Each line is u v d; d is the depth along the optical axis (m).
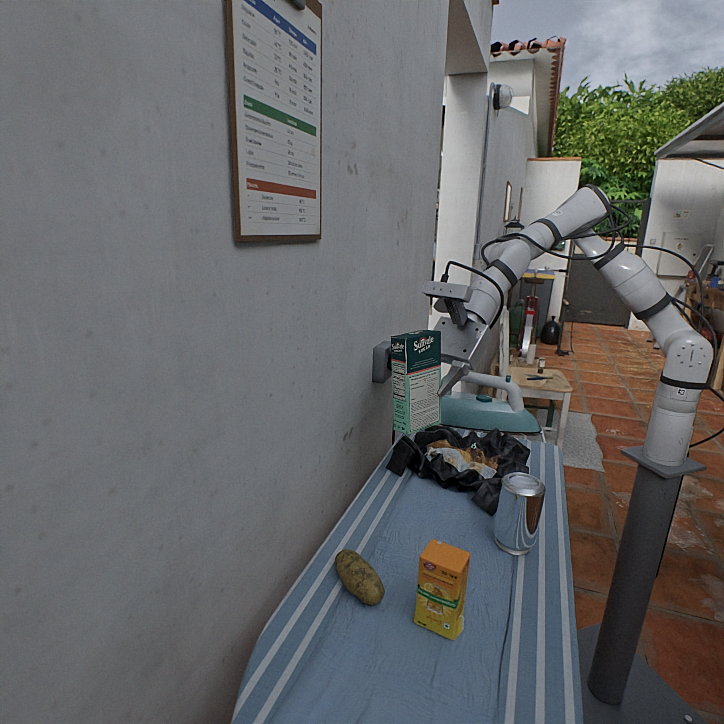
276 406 0.683
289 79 0.588
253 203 0.550
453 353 0.855
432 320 2.639
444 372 2.693
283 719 0.460
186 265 0.471
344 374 0.925
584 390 4.138
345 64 0.756
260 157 0.552
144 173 0.407
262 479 0.670
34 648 0.360
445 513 0.810
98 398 0.392
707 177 6.066
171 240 0.448
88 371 0.379
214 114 0.481
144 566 0.466
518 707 0.480
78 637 0.399
